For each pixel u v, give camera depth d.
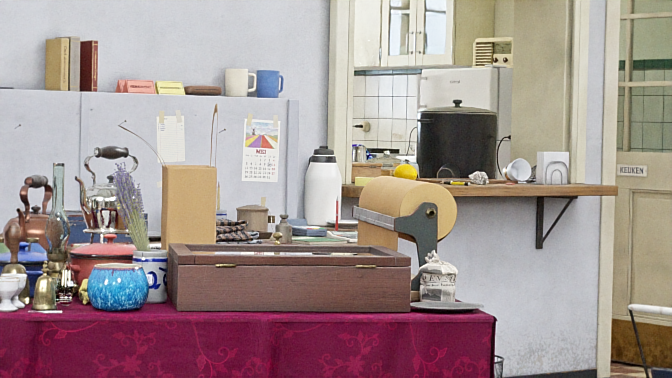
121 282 3.233
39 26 5.378
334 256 3.315
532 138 6.935
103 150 3.863
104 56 5.524
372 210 3.876
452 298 3.477
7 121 5.194
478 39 9.014
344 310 3.321
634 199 8.217
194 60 5.733
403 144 9.964
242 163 5.722
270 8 5.912
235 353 3.245
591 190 6.595
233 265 3.278
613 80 6.940
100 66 5.516
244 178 5.730
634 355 8.198
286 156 5.830
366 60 9.753
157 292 3.403
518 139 7.001
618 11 6.941
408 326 3.294
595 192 6.608
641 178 8.160
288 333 3.262
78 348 3.192
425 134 7.113
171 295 3.449
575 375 6.877
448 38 9.177
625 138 8.250
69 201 5.334
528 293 6.716
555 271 6.801
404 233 3.552
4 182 5.196
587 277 6.913
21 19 5.340
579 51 6.764
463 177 7.044
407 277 3.339
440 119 7.054
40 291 3.239
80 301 3.427
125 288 3.234
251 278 3.290
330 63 6.059
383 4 9.626
